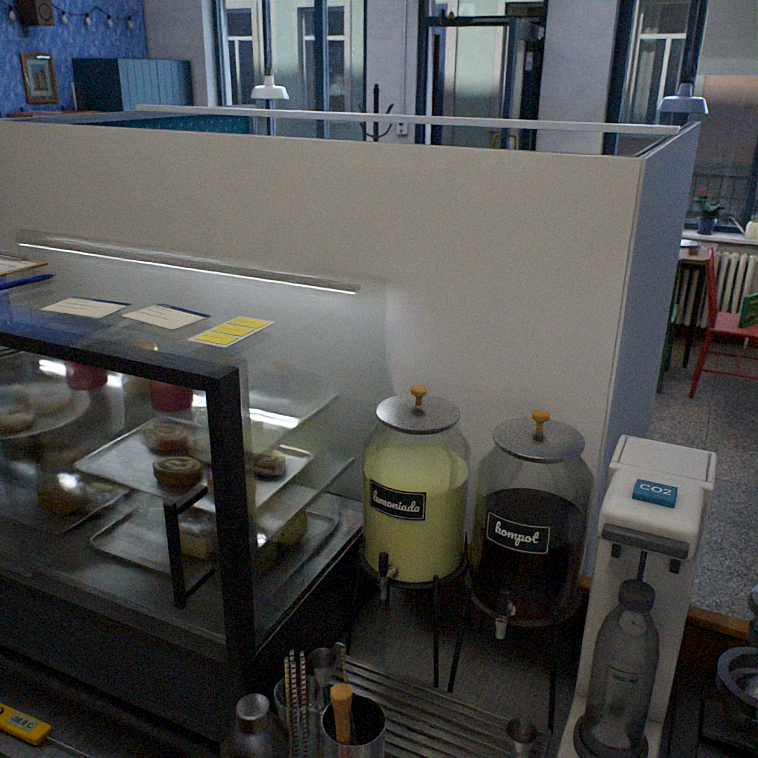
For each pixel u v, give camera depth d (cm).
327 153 129.9
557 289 120.0
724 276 528.9
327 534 131.2
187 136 141.6
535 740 101.0
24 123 158.9
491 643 133.1
